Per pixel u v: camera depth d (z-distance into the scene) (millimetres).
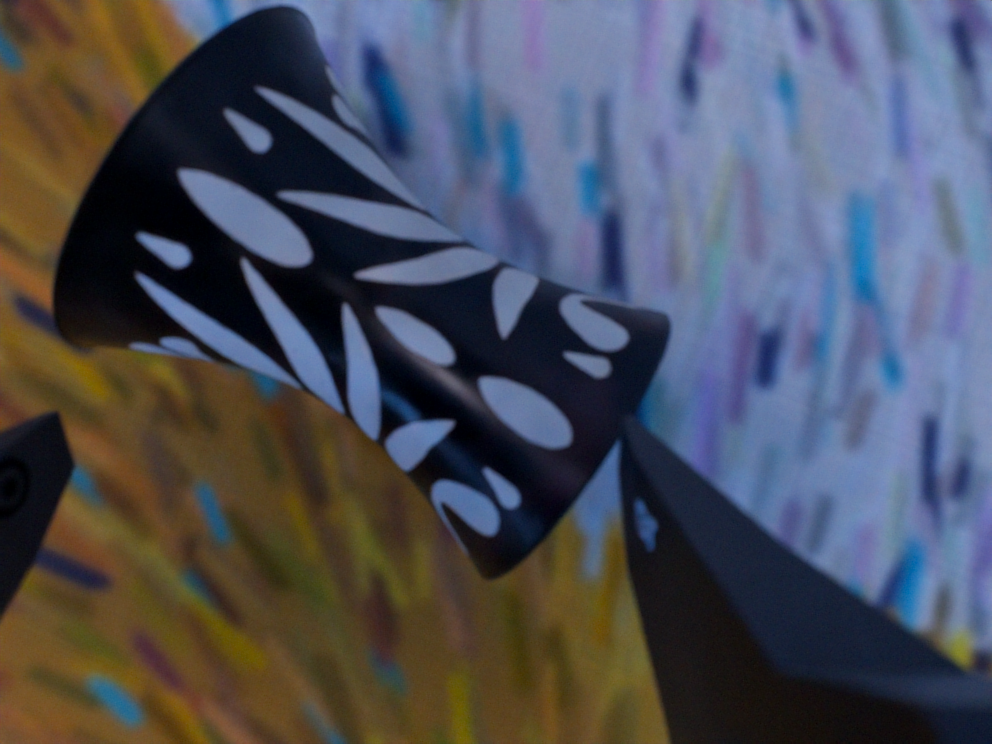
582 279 200
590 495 199
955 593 197
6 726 198
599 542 198
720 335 199
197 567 199
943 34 201
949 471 198
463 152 201
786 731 69
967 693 55
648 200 200
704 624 87
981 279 199
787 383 199
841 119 201
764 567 85
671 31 202
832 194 200
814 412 199
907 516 198
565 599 198
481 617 198
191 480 199
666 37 202
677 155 201
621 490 124
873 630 75
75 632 198
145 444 200
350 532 199
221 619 198
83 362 200
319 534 199
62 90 202
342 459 199
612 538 198
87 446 200
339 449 199
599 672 197
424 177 201
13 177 202
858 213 200
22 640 199
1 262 201
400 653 198
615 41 202
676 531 94
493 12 202
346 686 198
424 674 198
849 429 199
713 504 97
